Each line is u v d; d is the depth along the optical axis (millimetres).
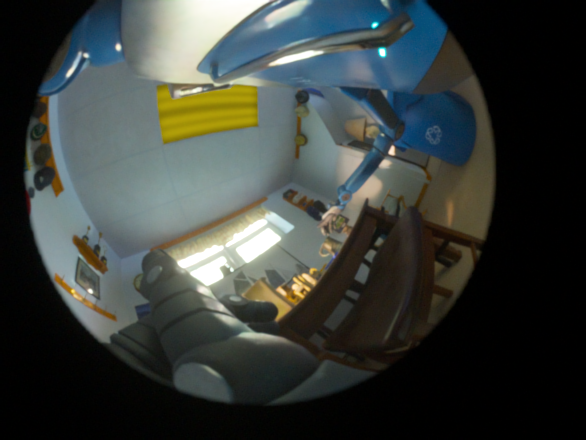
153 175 1092
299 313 225
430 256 95
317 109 1956
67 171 337
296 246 1385
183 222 1451
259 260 1233
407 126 530
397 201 968
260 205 2156
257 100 1629
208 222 1706
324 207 1858
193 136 1271
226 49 66
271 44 61
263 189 2236
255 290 333
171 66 79
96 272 315
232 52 71
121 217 891
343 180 1877
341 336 103
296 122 2260
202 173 1464
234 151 1659
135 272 810
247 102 1548
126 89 658
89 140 520
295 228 1644
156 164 1089
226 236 1594
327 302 239
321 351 90
